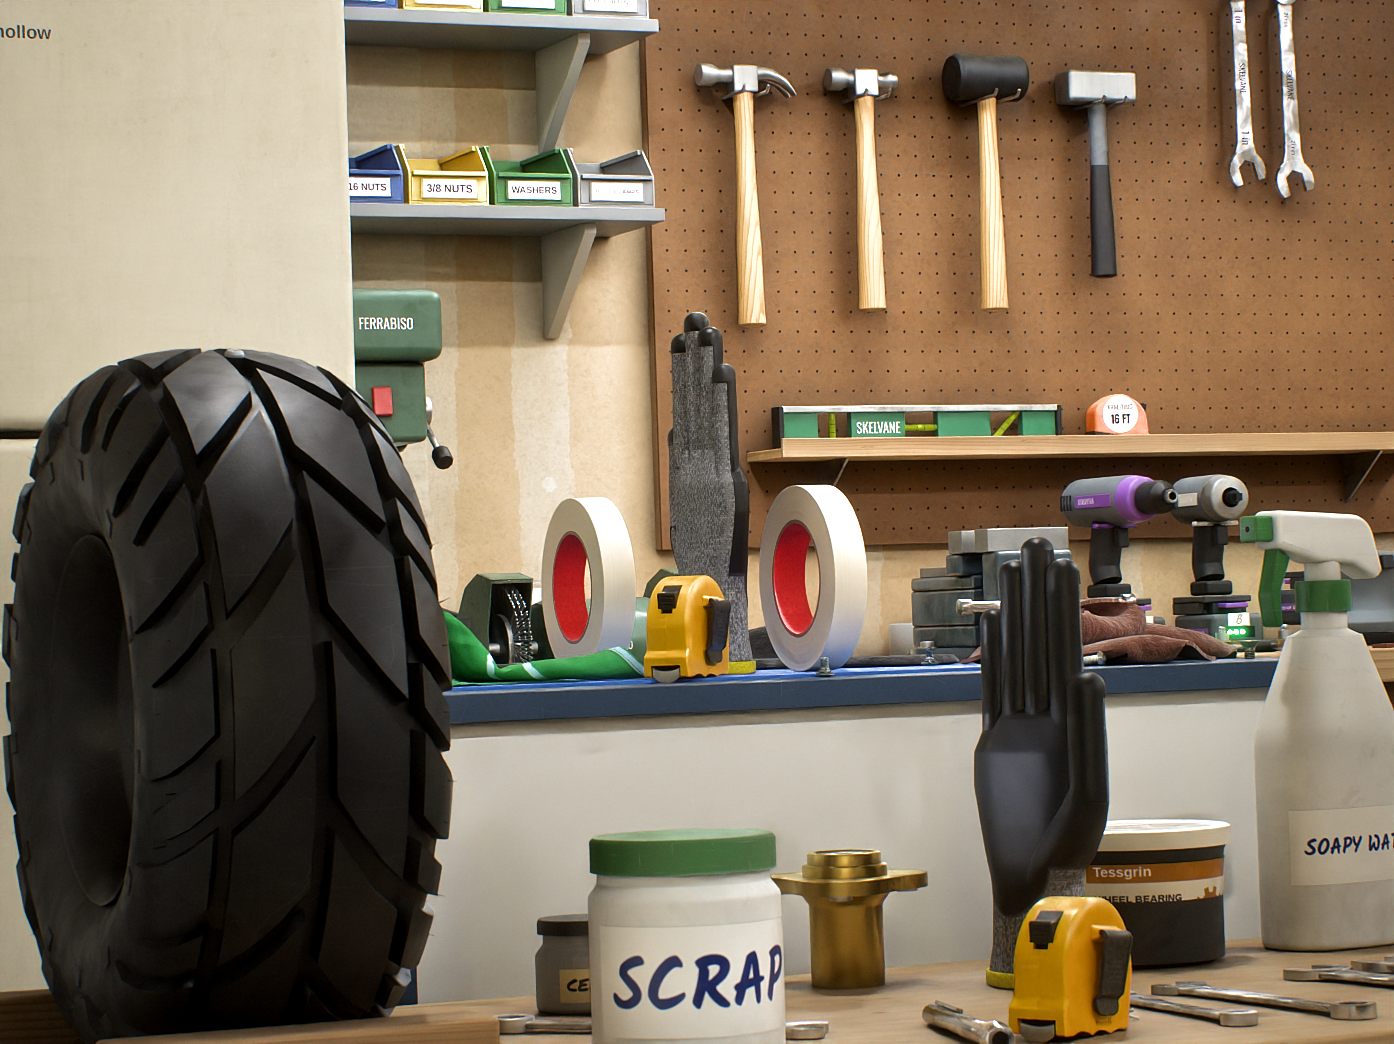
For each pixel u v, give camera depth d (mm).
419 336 3932
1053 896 1751
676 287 4446
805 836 2262
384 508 1613
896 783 2290
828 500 2404
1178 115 4754
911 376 4576
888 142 4576
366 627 1569
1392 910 2133
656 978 1604
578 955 1902
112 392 1647
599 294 4428
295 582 1561
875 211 4520
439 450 3986
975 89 4558
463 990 2165
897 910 2286
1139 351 4715
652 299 4438
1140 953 2038
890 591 4575
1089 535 4673
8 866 3357
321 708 1561
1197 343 4752
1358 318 4858
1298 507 4807
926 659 2484
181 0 3459
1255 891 2396
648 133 4440
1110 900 2043
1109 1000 1733
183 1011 1593
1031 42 4667
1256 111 4805
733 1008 1606
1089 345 4684
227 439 1609
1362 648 2146
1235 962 2064
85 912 1706
